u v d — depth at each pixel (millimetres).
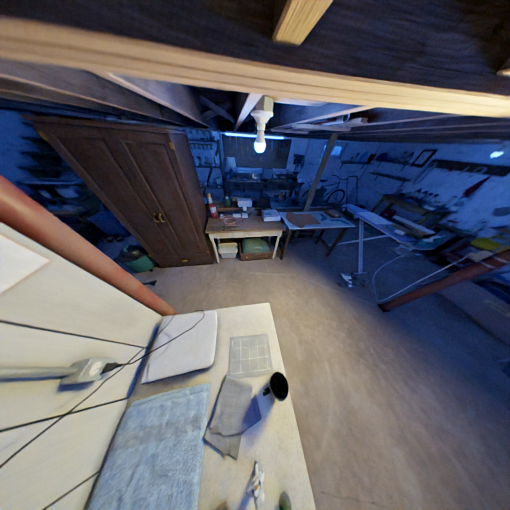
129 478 429
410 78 203
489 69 209
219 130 2944
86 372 380
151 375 567
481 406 1172
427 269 2416
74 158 1020
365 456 953
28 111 2361
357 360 1346
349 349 1411
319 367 1286
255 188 3451
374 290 1994
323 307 1746
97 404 446
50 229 348
